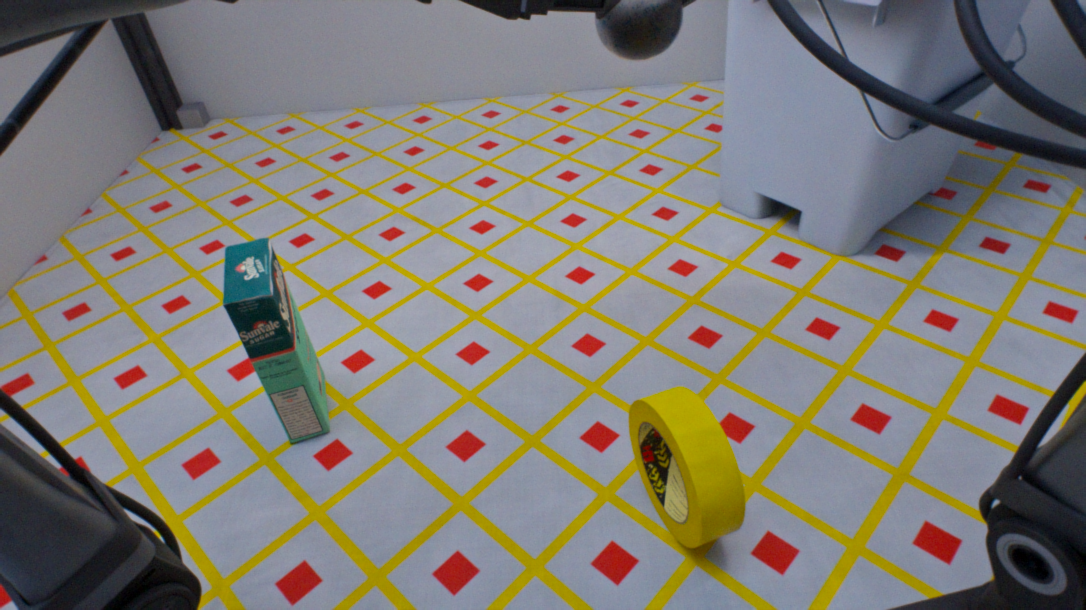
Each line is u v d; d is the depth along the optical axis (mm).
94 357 761
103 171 1081
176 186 1076
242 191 1047
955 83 726
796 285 774
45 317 826
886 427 608
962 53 691
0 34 249
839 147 735
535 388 676
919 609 471
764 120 793
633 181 987
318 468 616
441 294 807
